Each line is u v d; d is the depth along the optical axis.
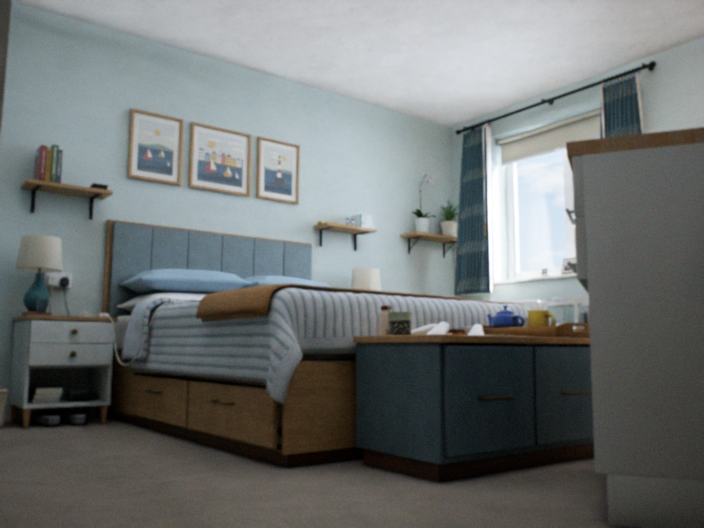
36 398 3.308
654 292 1.540
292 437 2.213
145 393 3.208
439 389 2.000
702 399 1.474
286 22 3.965
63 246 3.764
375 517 1.581
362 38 4.166
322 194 4.909
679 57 4.210
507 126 5.320
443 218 5.660
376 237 5.185
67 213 3.795
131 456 2.438
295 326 2.255
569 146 1.659
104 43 4.024
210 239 4.237
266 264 4.469
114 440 2.852
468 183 5.380
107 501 1.722
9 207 3.612
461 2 3.721
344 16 3.889
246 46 4.285
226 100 4.499
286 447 2.195
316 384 2.292
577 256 1.619
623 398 1.539
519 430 2.174
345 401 2.359
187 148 4.289
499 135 5.387
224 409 2.523
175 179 4.201
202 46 4.287
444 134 5.773
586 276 1.605
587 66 4.550
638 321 1.547
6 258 3.578
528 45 4.243
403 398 2.126
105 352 3.449
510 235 5.432
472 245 5.277
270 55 4.416
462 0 3.700
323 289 2.455
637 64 4.443
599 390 1.562
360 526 1.500
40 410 3.596
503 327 2.601
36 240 3.431
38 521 1.515
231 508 1.660
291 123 4.804
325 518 1.569
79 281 3.798
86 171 3.884
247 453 2.450
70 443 2.749
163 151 4.171
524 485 1.961
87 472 2.117
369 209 5.170
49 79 3.807
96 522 1.513
